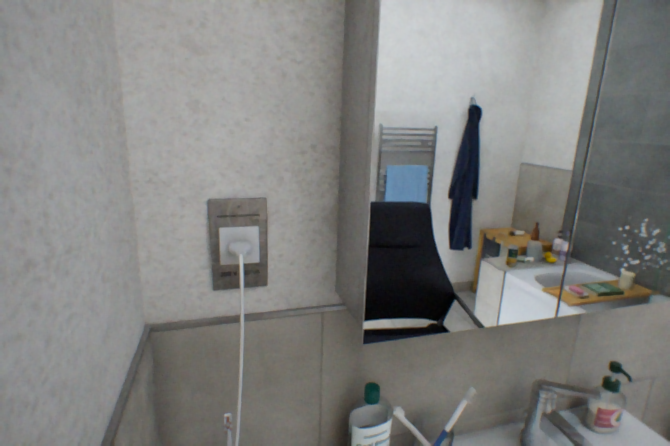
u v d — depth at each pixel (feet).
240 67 1.753
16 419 0.755
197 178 1.818
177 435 2.091
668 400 3.401
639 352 3.106
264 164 1.893
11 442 0.735
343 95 1.892
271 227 1.982
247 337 2.068
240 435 2.207
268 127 1.855
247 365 2.109
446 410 2.636
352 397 2.374
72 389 1.021
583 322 2.821
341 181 1.981
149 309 1.905
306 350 2.195
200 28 1.669
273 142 1.879
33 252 0.846
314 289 2.142
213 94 1.748
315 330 2.179
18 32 0.820
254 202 1.898
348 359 2.295
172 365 1.984
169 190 1.795
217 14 1.674
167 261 1.873
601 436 2.781
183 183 1.805
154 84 1.671
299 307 2.143
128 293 1.619
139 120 1.688
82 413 1.082
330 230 2.082
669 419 3.482
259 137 1.854
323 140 1.949
